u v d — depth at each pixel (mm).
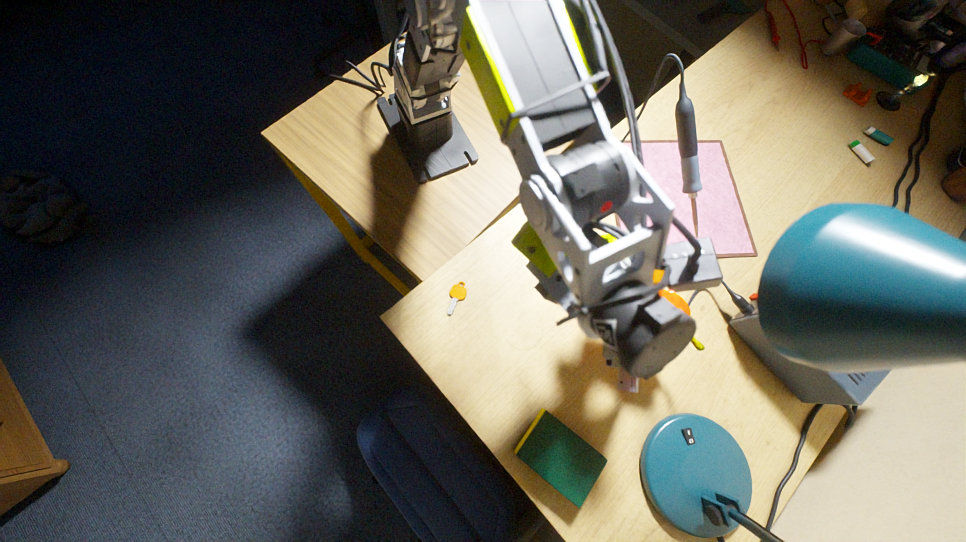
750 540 461
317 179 638
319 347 1229
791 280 236
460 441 951
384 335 1256
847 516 436
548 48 249
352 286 1305
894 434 472
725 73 726
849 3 793
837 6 817
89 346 1182
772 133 683
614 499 466
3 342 1169
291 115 678
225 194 1389
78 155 1401
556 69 250
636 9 968
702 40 924
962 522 354
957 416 433
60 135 1424
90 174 1379
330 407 1170
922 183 668
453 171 661
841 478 478
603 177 243
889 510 408
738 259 591
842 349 227
